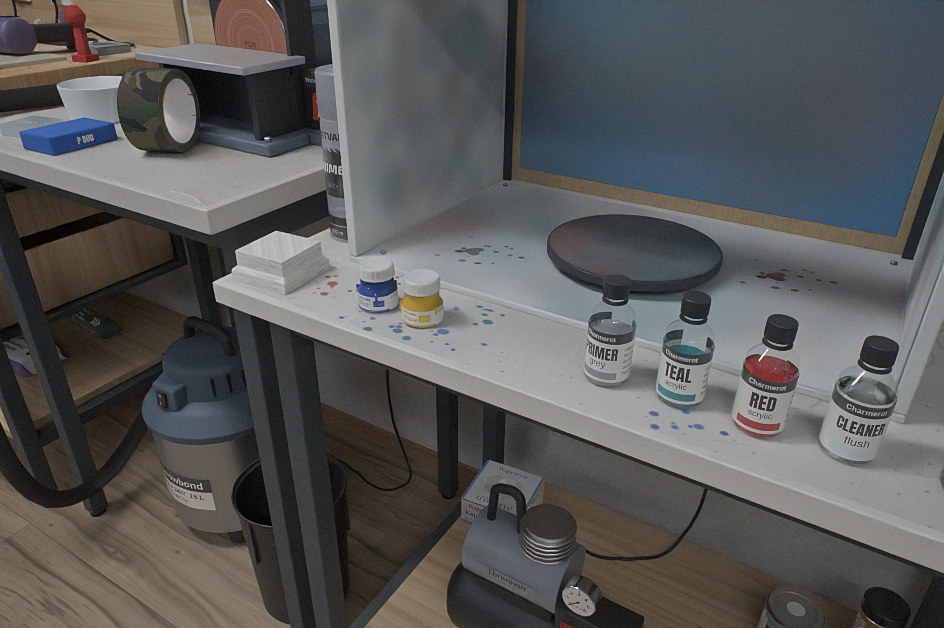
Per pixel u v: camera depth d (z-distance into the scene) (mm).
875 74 744
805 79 780
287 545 1095
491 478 1360
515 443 1487
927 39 708
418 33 776
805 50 769
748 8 781
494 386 588
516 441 1483
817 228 838
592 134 940
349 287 738
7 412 1413
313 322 683
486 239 834
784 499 484
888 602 1028
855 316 673
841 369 591
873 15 724
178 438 1285
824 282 737
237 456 1332
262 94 934
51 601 1333
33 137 947
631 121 904
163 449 1339
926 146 746
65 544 1456
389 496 1583
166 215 812
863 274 755
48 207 1417
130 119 901
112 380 1632
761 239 839
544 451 1451
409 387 1596
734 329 649
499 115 977
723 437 524
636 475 1346
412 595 1182
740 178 861
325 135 788
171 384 1289
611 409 553
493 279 738
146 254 1637
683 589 1197
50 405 1383
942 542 437
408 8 750
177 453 1319
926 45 711
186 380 1288
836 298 705
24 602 1331
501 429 1410
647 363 613
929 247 621
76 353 1734
